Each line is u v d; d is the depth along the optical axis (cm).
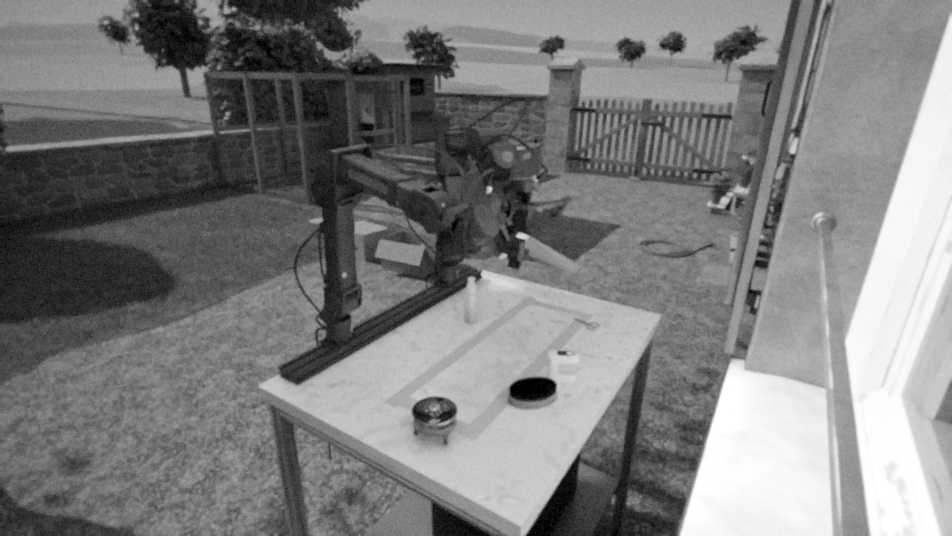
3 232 478.4
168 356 272.7
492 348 121.1
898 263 99.0
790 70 104.4
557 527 145.3
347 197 101.8
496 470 83.4
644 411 233.1
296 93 556.2
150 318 314.4
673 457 204.9
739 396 114.4
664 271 405.2
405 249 381.8
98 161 567.7
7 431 214.1
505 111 860.1
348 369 111.5
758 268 414.8
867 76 95.4
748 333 307.0
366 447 89.4
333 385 105.7
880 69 94.1
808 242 108.8
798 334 115.4
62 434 212.8
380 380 107.7
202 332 298.7
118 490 184.6
